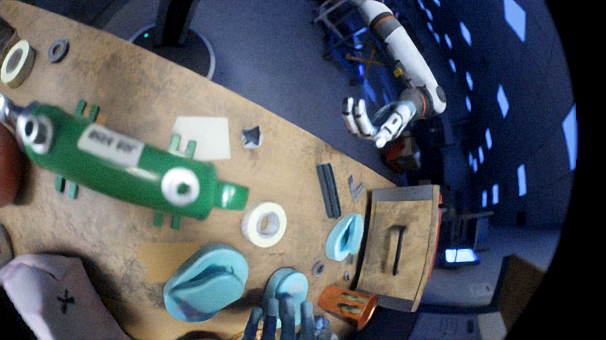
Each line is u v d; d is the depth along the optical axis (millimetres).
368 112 2709
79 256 71
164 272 124
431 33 6782
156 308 102
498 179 1850
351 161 361
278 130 250
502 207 1389
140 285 103
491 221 1916
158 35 615
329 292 235
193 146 168
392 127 190
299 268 226
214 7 1239
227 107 208
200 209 115
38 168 60
